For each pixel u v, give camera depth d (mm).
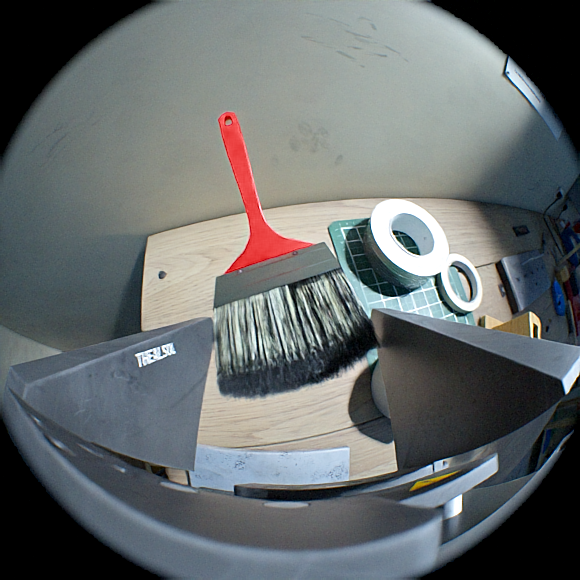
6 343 373
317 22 94
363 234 343
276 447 236
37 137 70
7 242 146
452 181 354
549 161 197
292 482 206
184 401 70
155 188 266
